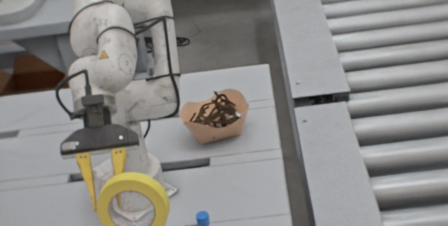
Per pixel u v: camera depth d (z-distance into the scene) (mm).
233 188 1545
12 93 3345
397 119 2012
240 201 1504
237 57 3782
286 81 2675
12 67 3703
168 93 1397
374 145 1925
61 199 1595
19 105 2003
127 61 1227
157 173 1504
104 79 1209
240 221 1449
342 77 2173
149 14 1408
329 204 1708
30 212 1569
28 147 1804
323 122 2017
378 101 2124
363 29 2601
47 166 1718
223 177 1584
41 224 1528
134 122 1460
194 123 1648
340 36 2502
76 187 1627
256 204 1488
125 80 1217
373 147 1910
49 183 1656
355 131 2008
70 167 1701
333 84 2144
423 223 1644
